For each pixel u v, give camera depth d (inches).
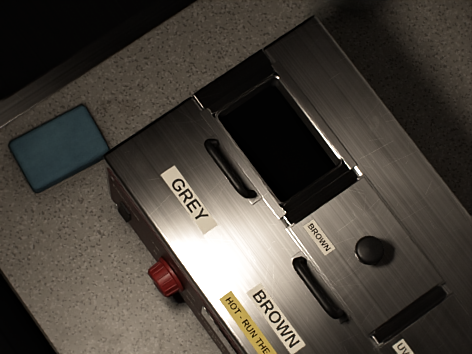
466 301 49.69
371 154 50.89
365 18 59.17
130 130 57.37
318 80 51.50
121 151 50.41
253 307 49.22
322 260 49.64
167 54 58.29
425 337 49.14
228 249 49.71
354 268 49.63
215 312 49.19
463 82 58.68
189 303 53.87
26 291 55.46
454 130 58.12
